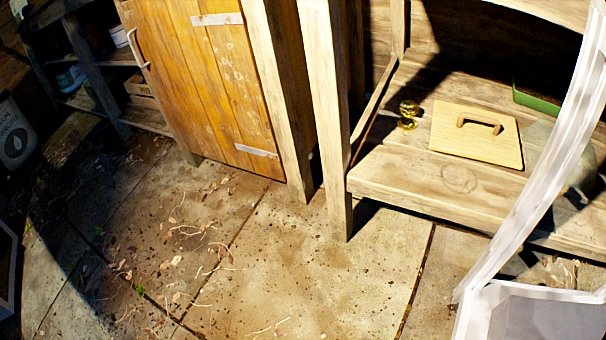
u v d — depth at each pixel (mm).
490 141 632
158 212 1059
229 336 726
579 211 481
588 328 334
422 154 693
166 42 703
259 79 672
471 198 572
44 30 1588
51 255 962
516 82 759
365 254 850
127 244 974
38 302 798
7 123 1305
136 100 1294
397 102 814
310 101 915
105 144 1429
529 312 416
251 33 589
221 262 891
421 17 942
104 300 818
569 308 385
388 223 907
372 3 993
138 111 1314
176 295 822
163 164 1238
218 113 827
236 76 687
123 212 1083
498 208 542
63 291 840
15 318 729
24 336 677
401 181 631
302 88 847
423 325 676
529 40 767
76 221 1082
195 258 910
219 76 713
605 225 432
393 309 725
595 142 606
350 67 1162
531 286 542
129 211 1082
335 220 811
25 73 1552
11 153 1376
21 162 1476
